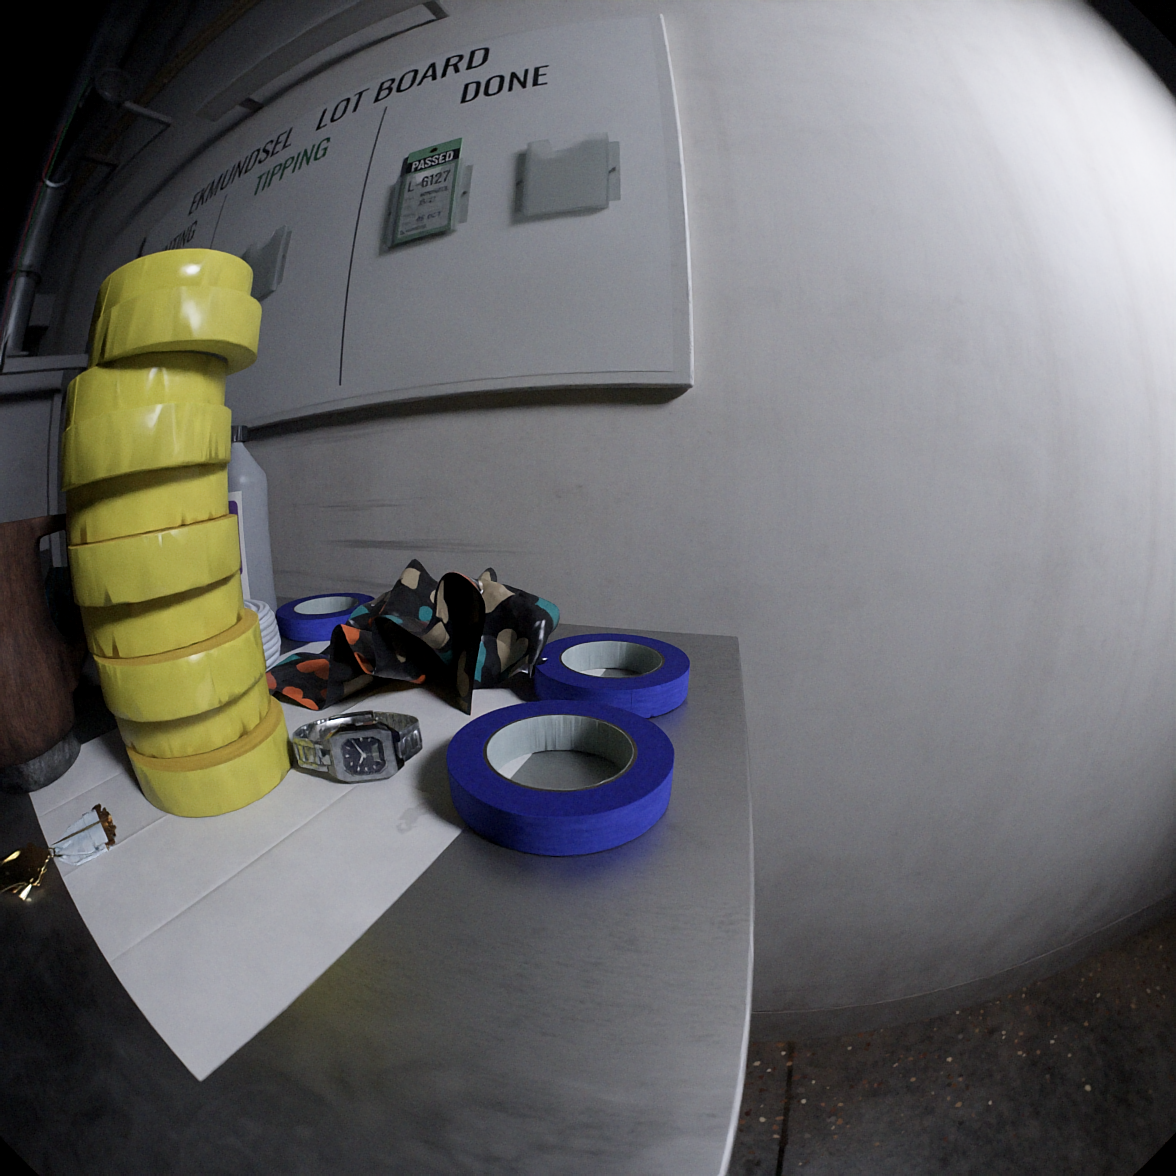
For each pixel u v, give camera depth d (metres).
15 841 0.096
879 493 0.458
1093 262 0.268
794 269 0.424
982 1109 0.254
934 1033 0.537
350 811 0.231
